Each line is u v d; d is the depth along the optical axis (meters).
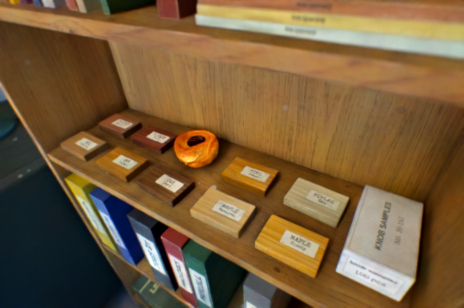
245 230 0.463
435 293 0.292
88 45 0.664
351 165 0.522
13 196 0.686
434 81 0.158
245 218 0.459
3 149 0.797
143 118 0.772
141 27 0.259
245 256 0.425
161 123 0.747
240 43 0.212
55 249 0.834
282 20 0.210
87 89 0.696
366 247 0.364
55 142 0.667
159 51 0.626
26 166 0.731
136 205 0.527
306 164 0.580
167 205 0.513
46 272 0.831
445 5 0.160
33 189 0.723
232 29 0.239
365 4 0.178
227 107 0.610
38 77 0.593
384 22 0.177
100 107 0.742
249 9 0.219
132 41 0.276
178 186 0.525
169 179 0.541
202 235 0.458
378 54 0.176
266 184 0.521
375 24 0.180
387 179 0.498
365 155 0.495
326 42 0.200
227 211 0.472
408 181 0.479
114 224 0.695
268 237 0.429
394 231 0.382
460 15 0.158
